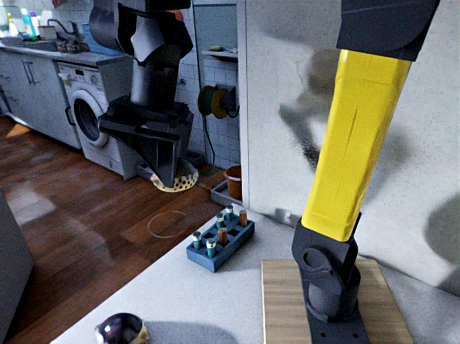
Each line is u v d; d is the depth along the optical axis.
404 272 0.519
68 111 2.686
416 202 0.460
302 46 0.470
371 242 0.534
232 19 2.022
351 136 0.307
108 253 1.828
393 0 0.227
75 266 1.748
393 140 0.445
